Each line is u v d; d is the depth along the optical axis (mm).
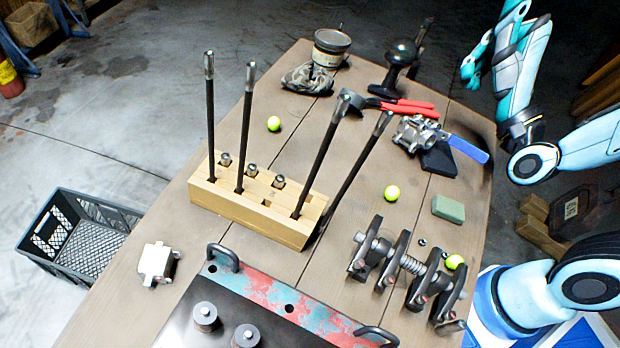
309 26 1774
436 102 474
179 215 406
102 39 1768
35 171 1427
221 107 1508
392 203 407
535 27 271
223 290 279
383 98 460
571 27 1796
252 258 387
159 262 356
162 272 352
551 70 1680
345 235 394
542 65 1696
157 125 1480
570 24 1805
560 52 1729
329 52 449
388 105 446
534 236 1238
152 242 396
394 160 429
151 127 1477
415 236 393
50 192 1385
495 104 1575
